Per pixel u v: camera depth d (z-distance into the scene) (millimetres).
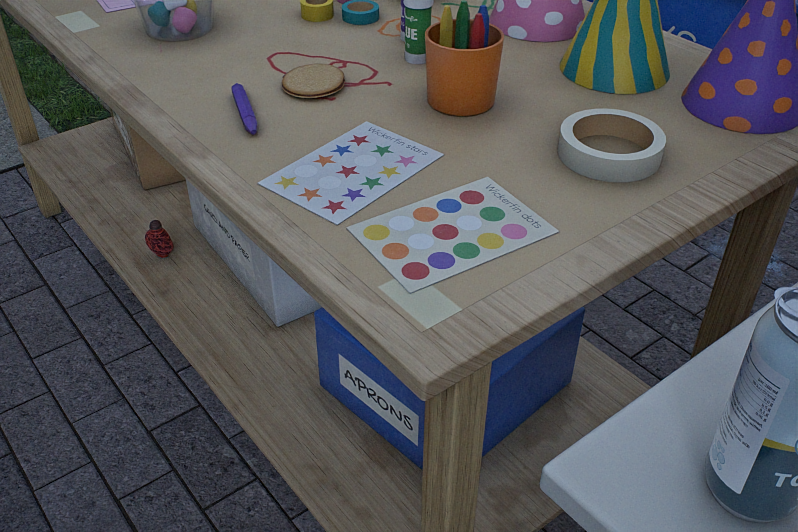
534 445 1135
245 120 814
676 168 766
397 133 815
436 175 755
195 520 1269
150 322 1621
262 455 1368
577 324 1140
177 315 1342
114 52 962
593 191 735
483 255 659
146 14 1053
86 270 1748
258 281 1315
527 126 828
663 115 847
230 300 1372
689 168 766
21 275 1735
